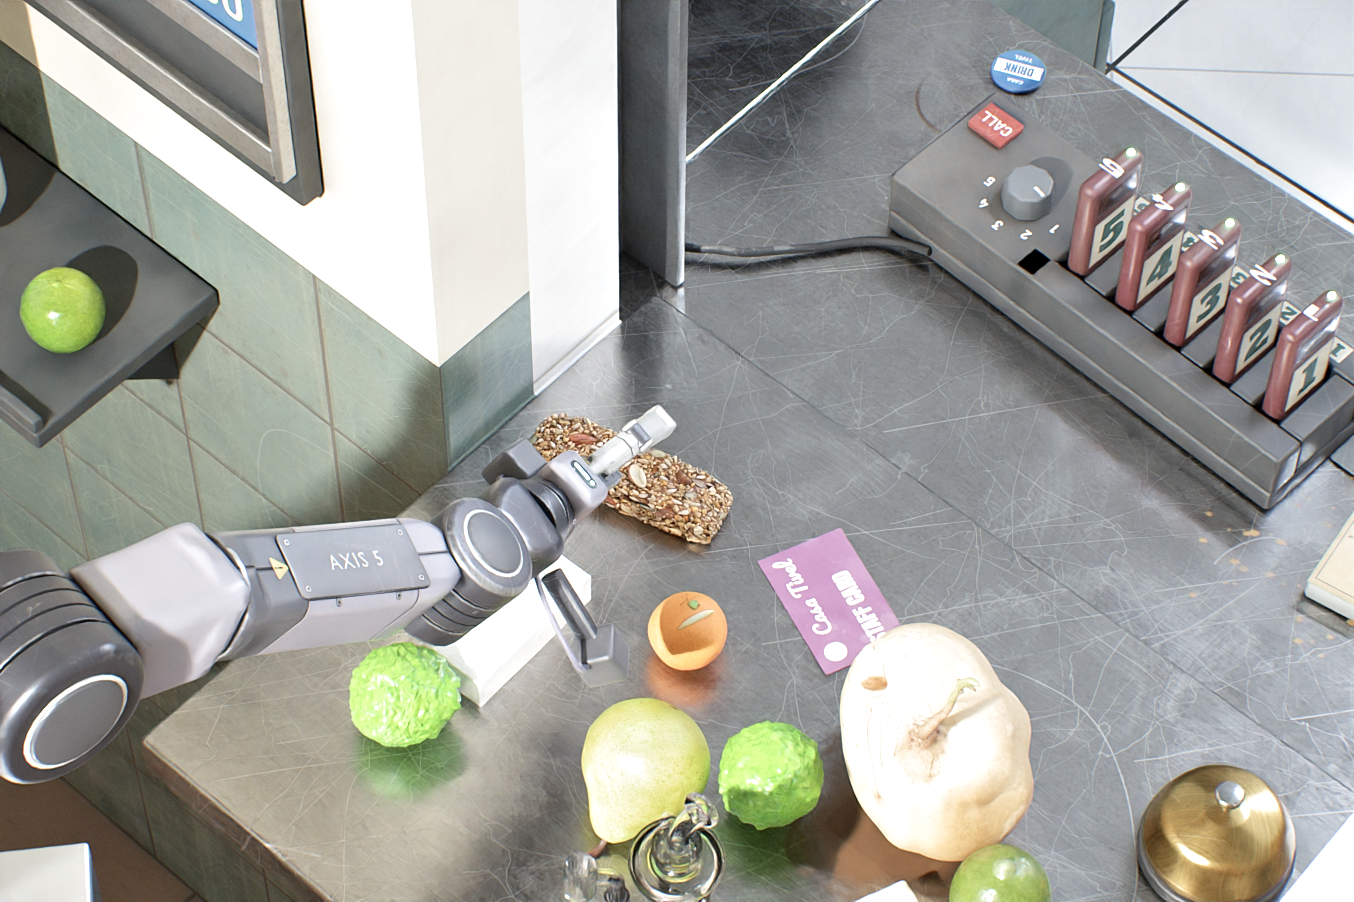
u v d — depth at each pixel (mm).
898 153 2285
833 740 1993
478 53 1857
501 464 1904
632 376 2139
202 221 2126
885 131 2296
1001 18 2353
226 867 2910
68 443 2535
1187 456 2148
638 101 2108
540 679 2015
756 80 2321
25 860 1920
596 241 2086
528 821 1962
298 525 2325
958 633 2034
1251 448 2093
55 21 2046
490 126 1911
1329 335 2080
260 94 1919
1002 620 2039
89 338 2119
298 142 1929
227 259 2135
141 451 2442
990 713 1896
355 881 1940
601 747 1920
